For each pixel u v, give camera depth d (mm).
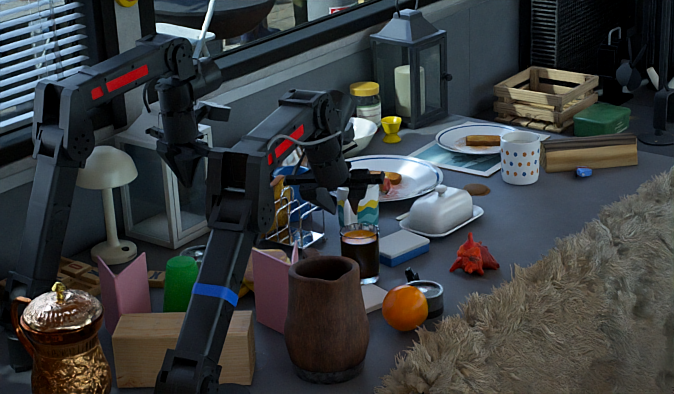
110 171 2356
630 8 4154
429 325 2157
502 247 2430
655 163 2795
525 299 2077
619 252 2260
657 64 3631
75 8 2446
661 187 2453
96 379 1849
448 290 2274
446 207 2484
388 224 2553
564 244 2265
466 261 2322
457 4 3364
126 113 2528
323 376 1983
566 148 2767
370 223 2506
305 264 2012
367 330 1995
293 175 2202
